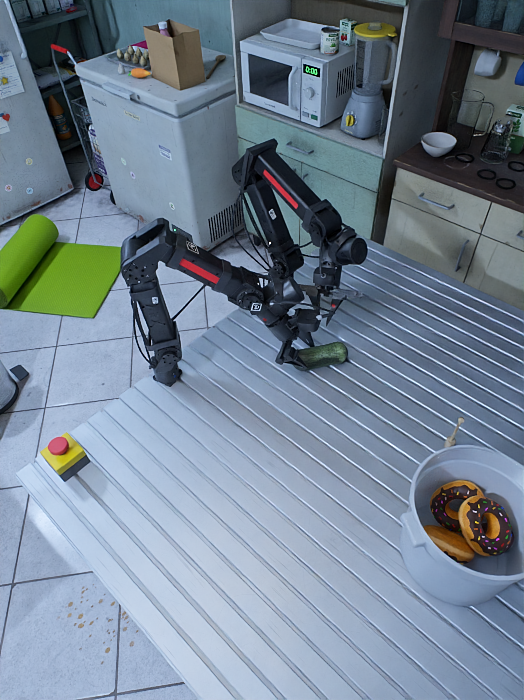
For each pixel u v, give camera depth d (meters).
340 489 1.049
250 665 0.855
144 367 2.412
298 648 0.859
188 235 2.830
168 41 2.221
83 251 3.028
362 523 1.010
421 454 1.097
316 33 2.204
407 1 1.613
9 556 1.833
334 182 2.250
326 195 2.328
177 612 0.903
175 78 2.330
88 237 3.138
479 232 1.873
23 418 2.239
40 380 2.381
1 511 1.950
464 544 0.876
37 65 3.511
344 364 1.274
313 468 1.084
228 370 1.274
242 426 1.162
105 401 2.286
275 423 1.164
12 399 2.281
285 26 2.263
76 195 3.473
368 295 1.442
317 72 2.008
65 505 1.047
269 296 1.109
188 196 2.612
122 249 0.985
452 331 1.336
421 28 1.748
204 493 1.054
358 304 1.421
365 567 0.944
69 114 3.857
